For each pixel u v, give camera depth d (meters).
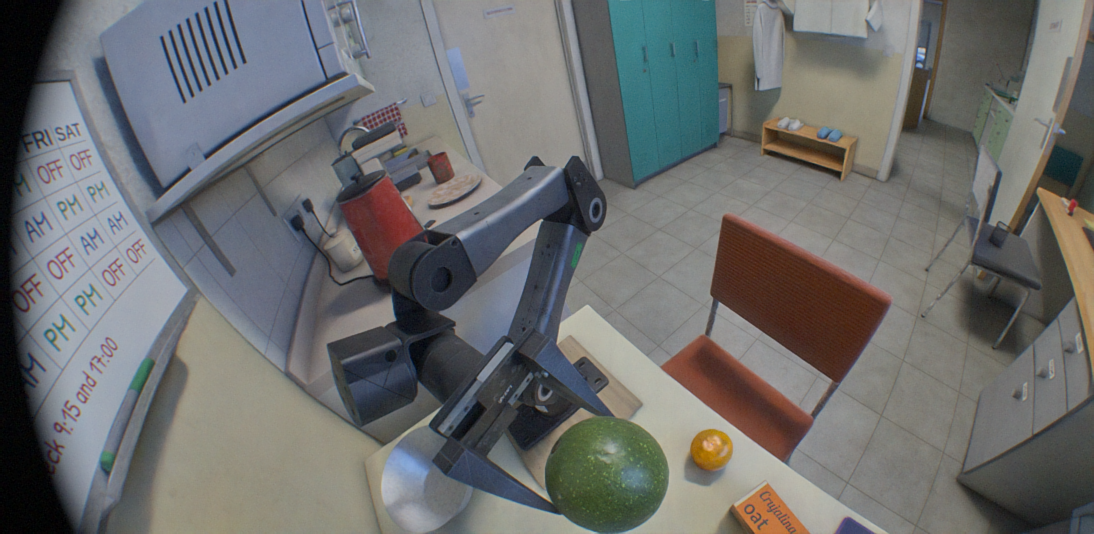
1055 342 0.510
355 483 0.326
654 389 0.509
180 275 0.140
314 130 0.943
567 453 0.188
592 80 2.252
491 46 1.762
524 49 1.933
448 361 0.231
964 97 3.384
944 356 1.111
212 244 0.225
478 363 0.227
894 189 2.300
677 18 2.103
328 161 1.040
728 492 0.364
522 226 0.328
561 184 0.381
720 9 2.638
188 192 0.153
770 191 2.408
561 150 2.550
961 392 0.955
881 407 1.022
